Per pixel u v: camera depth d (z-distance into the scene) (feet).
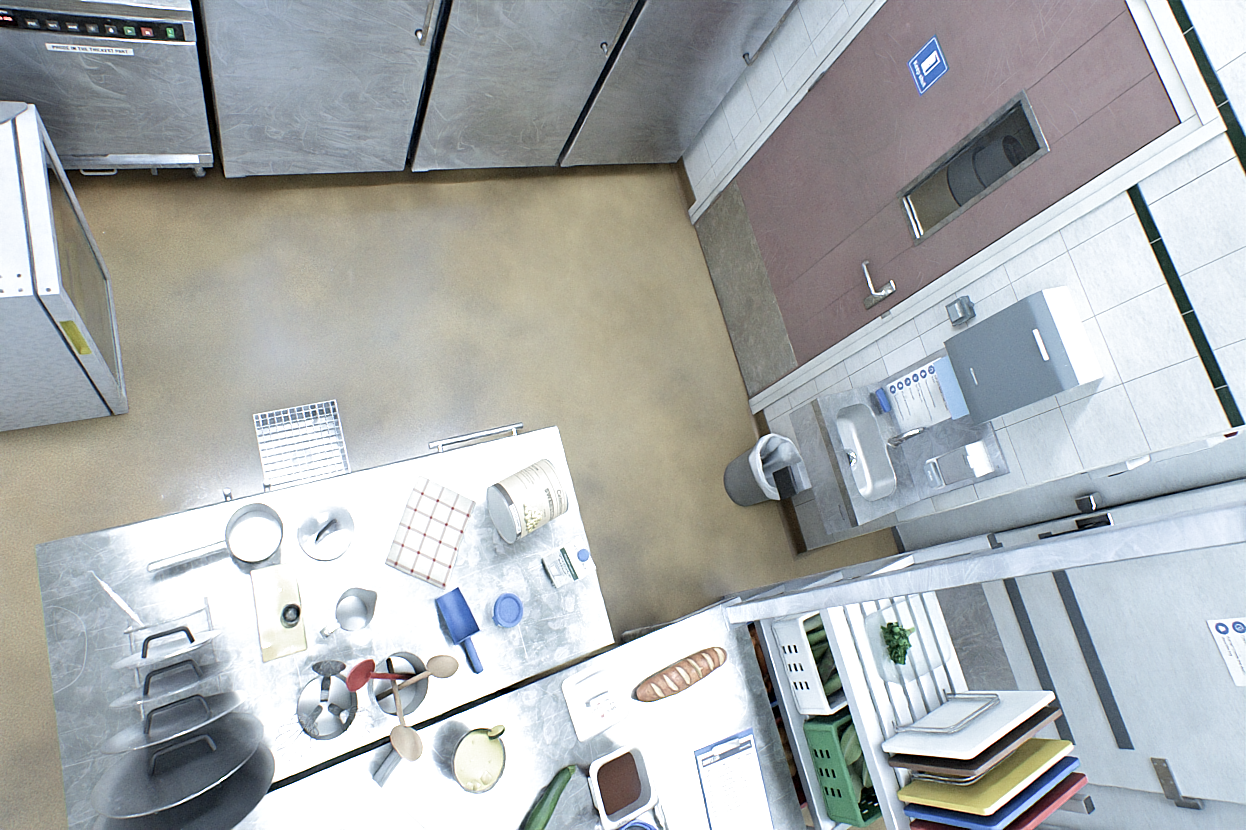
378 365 9.386
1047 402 7.499
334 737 4.991
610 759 6.132
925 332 8.686
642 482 10.617
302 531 5.703
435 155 9.739
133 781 4.495
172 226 8.754
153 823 4.435
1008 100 7.341
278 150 8.628
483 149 9.975
